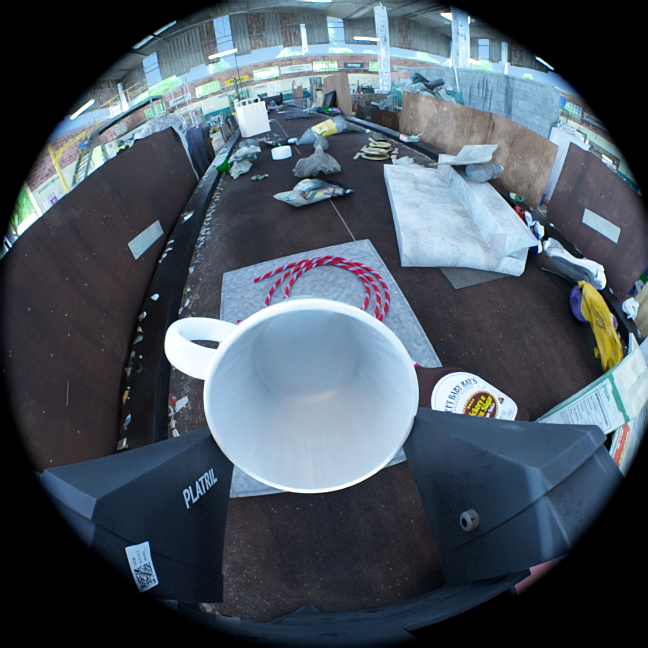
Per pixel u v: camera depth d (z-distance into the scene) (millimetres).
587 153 312
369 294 440
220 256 578
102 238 349
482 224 486
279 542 218
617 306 333
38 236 168
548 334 362
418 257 483
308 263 500
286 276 491
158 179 610
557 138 940
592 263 337
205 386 77
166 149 661
